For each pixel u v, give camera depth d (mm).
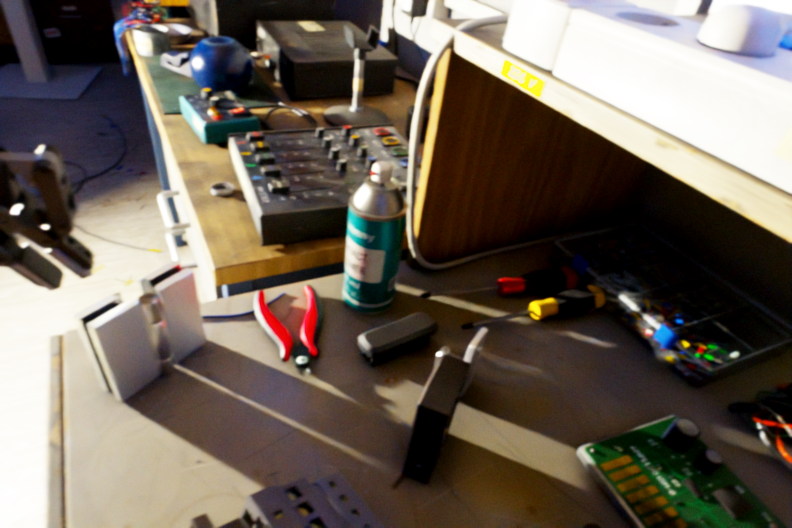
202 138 880
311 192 699
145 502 402
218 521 395
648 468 444
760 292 641
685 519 411
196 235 789
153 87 1069
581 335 591
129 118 2770
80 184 2203
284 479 426
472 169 597
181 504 403
